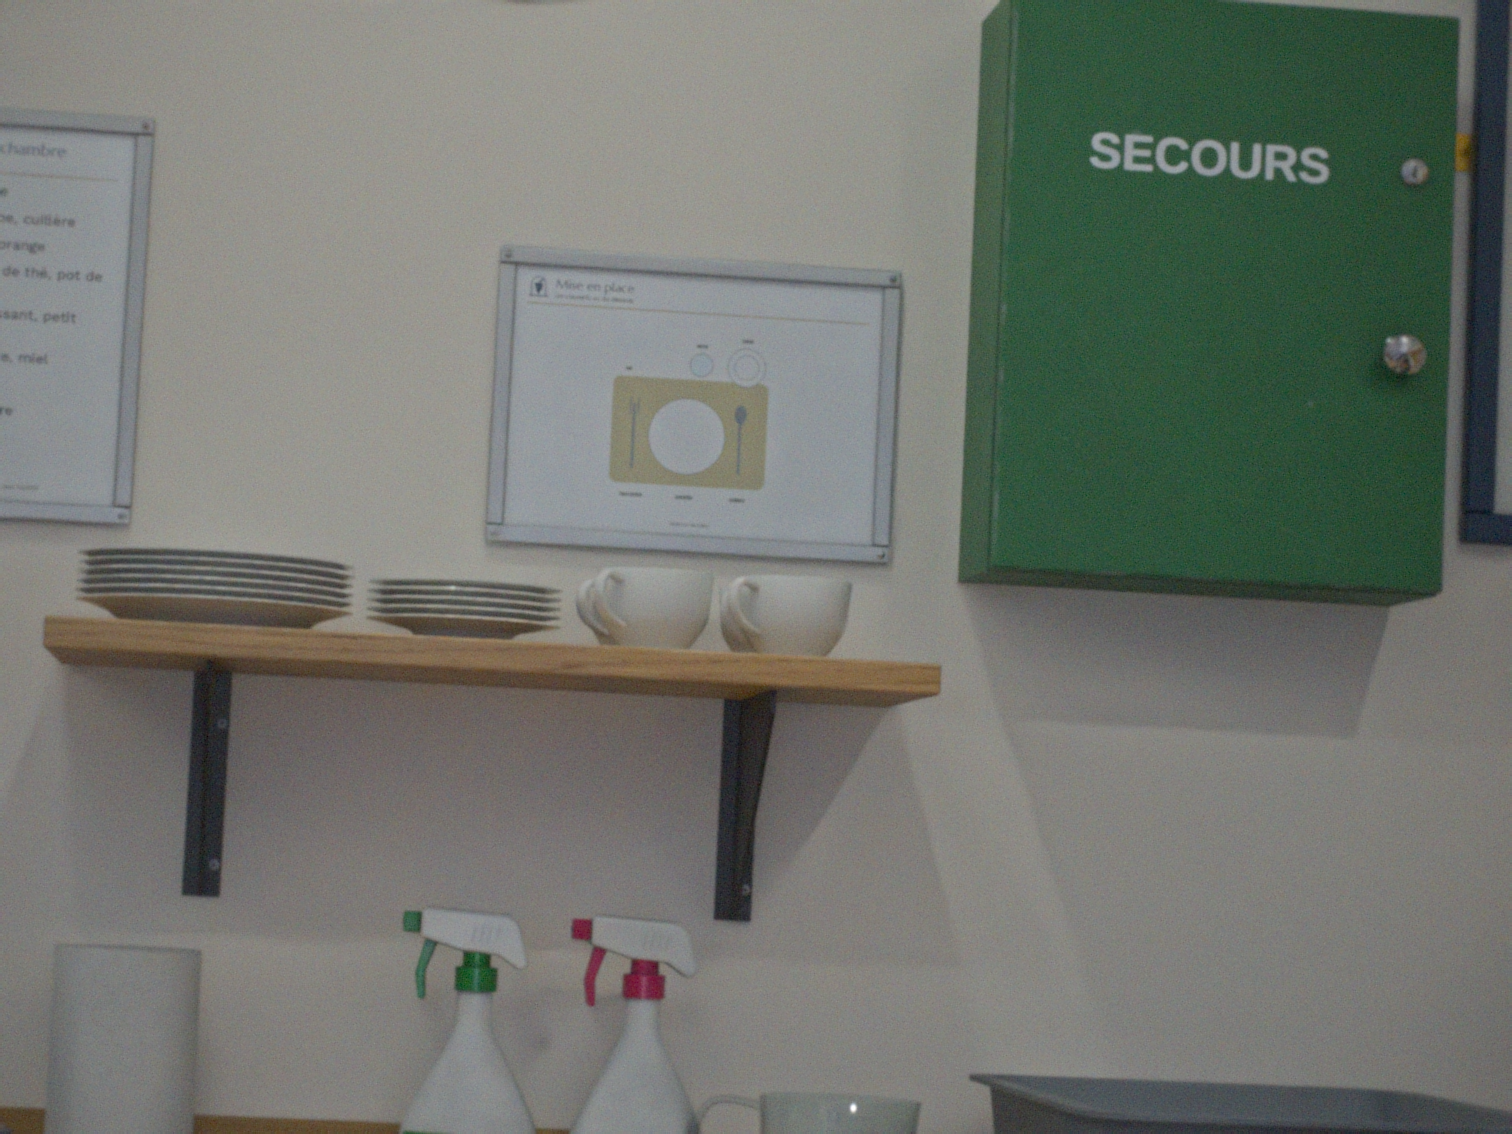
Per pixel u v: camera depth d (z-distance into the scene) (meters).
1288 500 3.048
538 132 3.148
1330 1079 3.172
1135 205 3.050
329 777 3.091
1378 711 3.199
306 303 3.116
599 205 3.150
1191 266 3.052
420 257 3.129
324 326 3.116
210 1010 3.067
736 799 3.120
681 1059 3.109
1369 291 3.068
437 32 3.144
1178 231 3.053
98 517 3.075
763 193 3.167
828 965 3.129
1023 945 3.149
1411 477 3.061
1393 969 3.185
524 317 3.131
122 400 3.084
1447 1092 3.183
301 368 3.111
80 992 2.918
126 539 3.085
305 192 3.122
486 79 3.146
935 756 3.151
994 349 3.054
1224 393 3.048
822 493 3.151
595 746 3.118
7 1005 3.048
